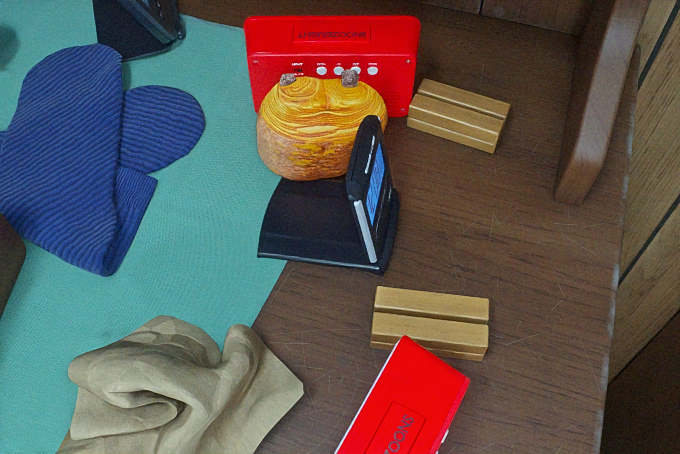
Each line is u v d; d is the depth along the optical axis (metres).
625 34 0.439
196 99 0.551
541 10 0.581
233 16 0.608
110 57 0.566
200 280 0.459
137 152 0.515
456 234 0.479
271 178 0.506
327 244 0.463
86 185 0.488
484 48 0.583
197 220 0.486
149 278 0.461
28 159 0.503
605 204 0.493
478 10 0.602
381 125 0.460
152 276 0.461
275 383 0.409
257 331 0.439
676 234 0.794
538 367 0.424
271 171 0.510
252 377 0.408
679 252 0.819
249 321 0.442
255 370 0.408
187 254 0.471
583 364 0.425
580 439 0.399
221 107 0.546
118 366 0.349
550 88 0.557
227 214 0.489
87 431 0.356
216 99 0.551
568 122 0.512
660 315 0.943
